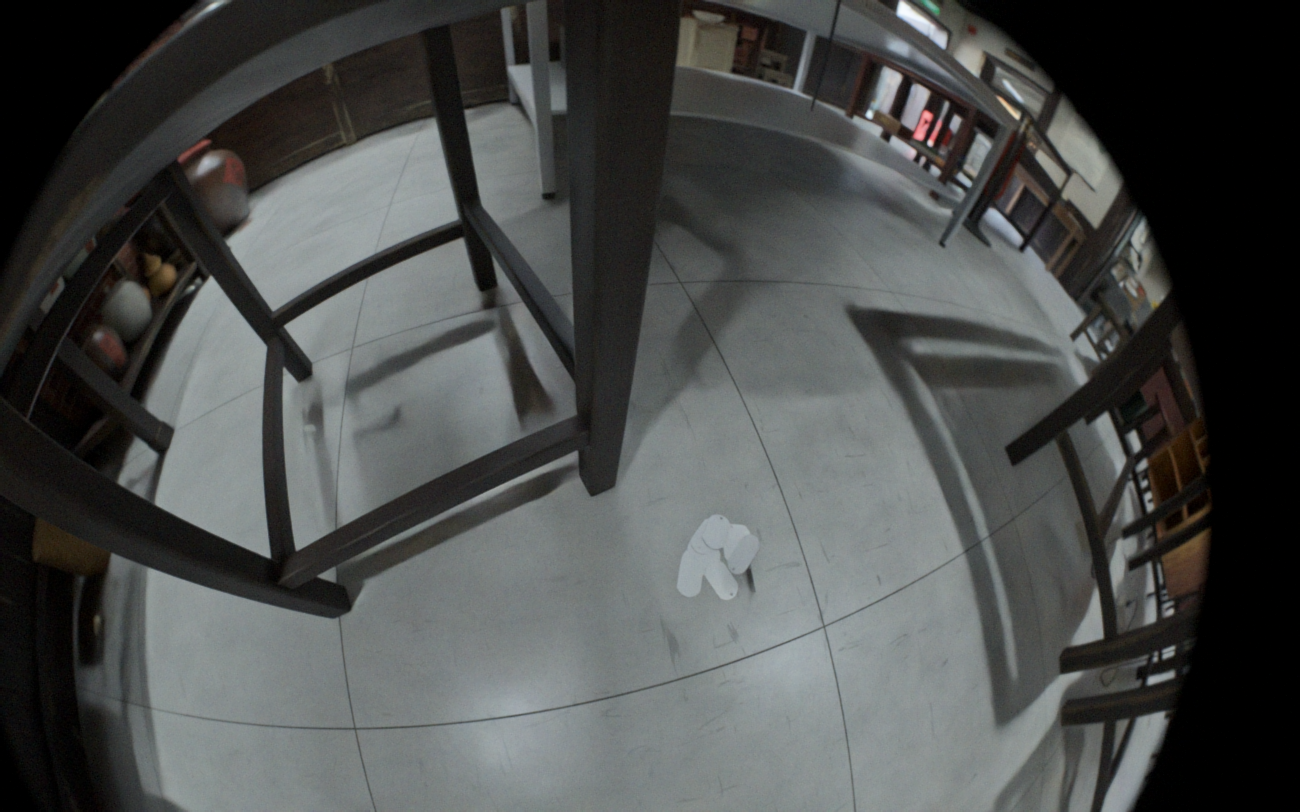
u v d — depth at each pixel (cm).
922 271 74.0
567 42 8.1
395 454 50.7
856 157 116.6
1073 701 27.2
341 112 96.9
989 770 30.0
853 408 53.7
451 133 33.8
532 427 51.9
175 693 35.9
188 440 53.5
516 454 33.8
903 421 53.2
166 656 38.1
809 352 57.6
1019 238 149.2
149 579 42.8
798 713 38.4
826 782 34.7
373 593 44.0
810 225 75.5
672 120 107.0
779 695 39.4
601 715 39.4
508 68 93.4
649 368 55.4
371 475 49.7
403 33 15.3
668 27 6.6
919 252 79.0
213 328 66.5
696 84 76.8
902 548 45.3
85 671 32.0
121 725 30.2
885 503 47.8
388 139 110.6
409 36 72.3
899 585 43.4
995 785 28.4
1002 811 25.3
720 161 88.8
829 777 34.9
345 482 49.3
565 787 36.3
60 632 29.2
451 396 53.9
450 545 46.2
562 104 57.2
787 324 59.9
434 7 6.2
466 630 42.7
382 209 78.7
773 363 56.3
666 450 50.6
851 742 36.4
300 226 81.7
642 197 14.7
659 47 7.5
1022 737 30.5
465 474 33.2
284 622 42.1
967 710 35.3
